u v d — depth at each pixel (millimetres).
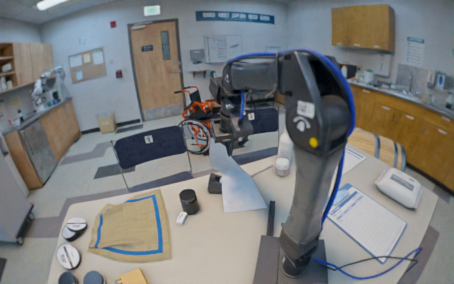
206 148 2269
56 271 273
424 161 1329
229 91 419
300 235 264
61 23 2160
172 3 2933
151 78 3393
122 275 320
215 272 373
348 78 2564
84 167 2063
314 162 211
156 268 374
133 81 3280
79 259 336
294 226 276
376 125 2009
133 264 375
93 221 495
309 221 252
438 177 1122
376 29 1775
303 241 264
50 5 1495
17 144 1240
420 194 433
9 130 1142
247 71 313
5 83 1152
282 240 321
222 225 519
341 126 195
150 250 424
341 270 302
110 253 392
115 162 2199
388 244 337
